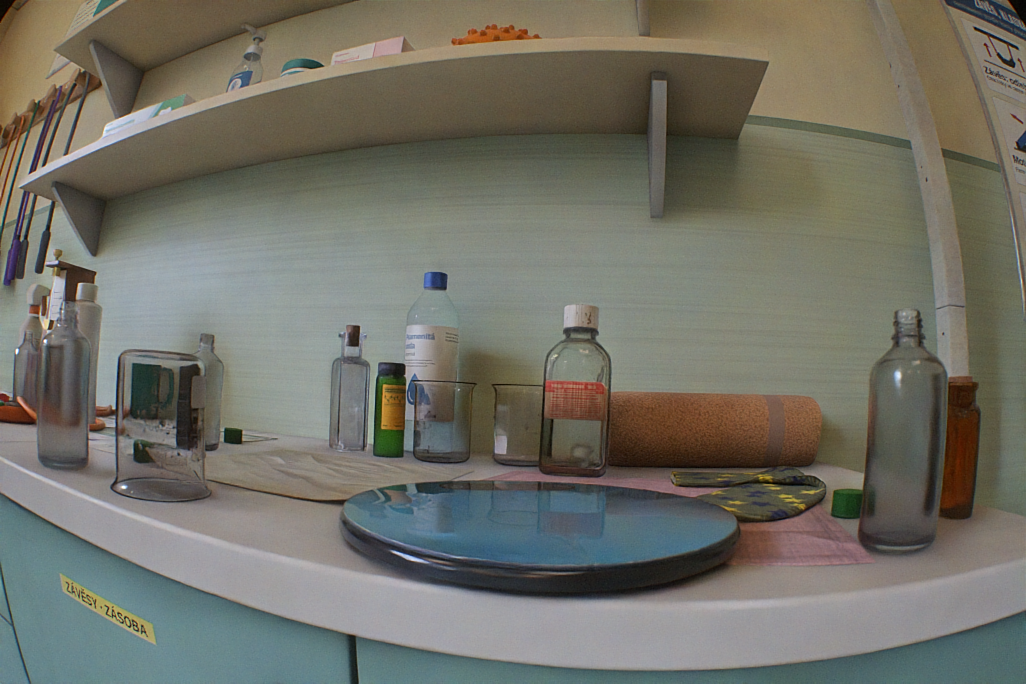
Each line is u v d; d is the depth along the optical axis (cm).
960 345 49.6
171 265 81.4
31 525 25.8
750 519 28.2
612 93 58.6
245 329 77.1
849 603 15.5
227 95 58.5
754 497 34.1
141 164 72.9
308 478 38.4
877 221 61.7
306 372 74.5
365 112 64.7
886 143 61.8
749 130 66.0
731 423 54.5
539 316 69.2
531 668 19.3
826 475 47.1
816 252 63.3
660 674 18.4
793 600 16.0
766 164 65.3
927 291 59.6
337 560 20.1
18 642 26.7
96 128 91.8
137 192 85.4
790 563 19.9
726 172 66.2
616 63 52.1
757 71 49.0
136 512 21.4
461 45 52.7
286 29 81.9
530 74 55.7
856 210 62.4
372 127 69.1
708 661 16.3
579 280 68.6
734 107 57.7
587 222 69.0
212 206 80.6
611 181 68.9
